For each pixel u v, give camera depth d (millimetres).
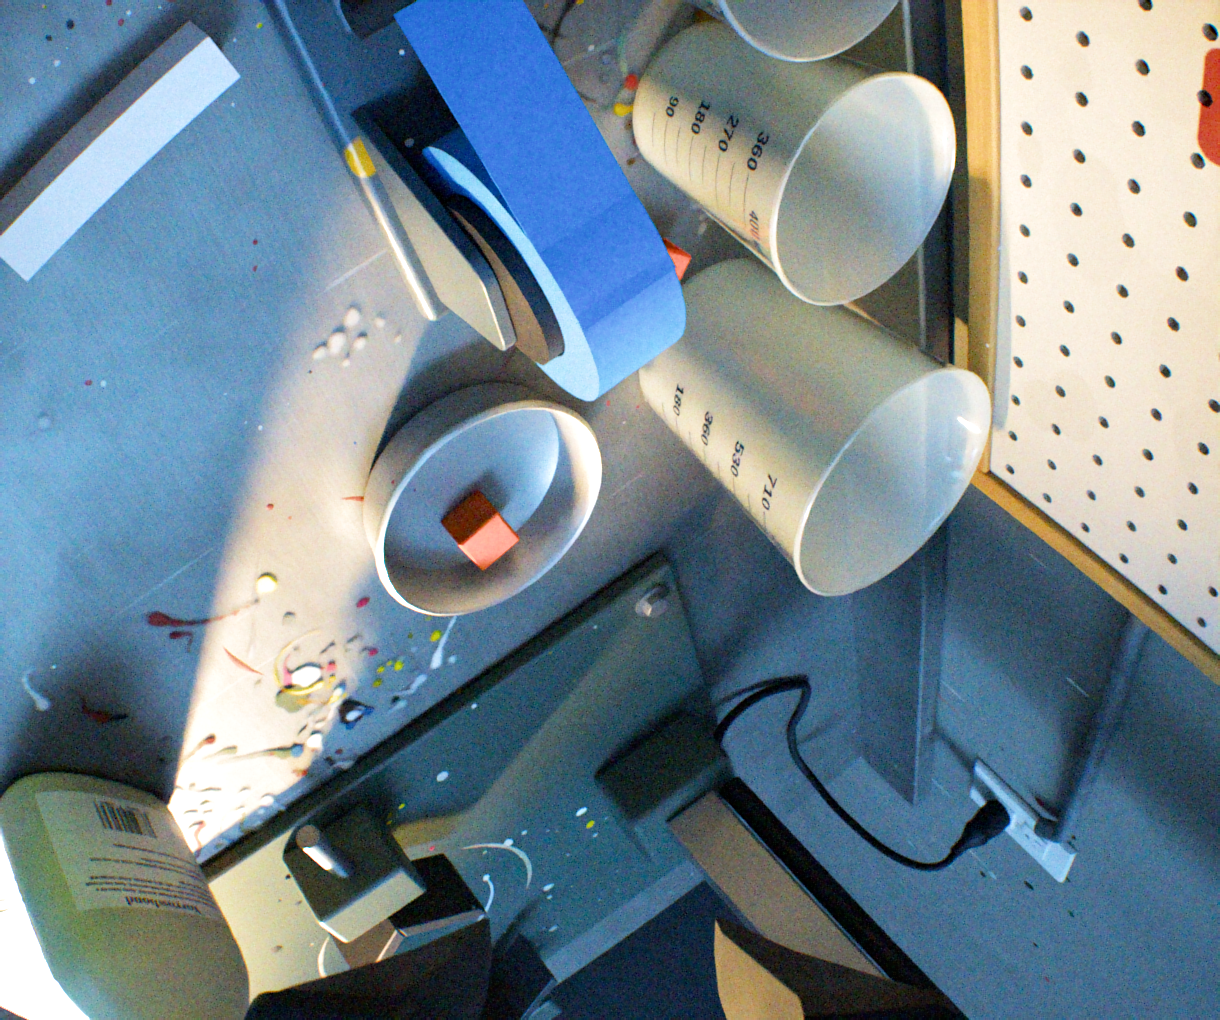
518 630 631
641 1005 2381
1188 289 374
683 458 628
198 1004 426
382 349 468
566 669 658
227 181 383
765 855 705
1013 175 424
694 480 645
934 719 891
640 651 692
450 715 622
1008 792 846
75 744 486
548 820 751
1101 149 372
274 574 503
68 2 308
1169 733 598
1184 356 396
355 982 194
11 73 310
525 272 358
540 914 833
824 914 671
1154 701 595
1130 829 703
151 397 415
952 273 545
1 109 315
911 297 545
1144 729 621
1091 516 512
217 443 445
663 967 2430
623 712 723
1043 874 888
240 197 390
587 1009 2399
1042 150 400
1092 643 624
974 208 452
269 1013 180
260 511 478
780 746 927
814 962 210
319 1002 183
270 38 360
